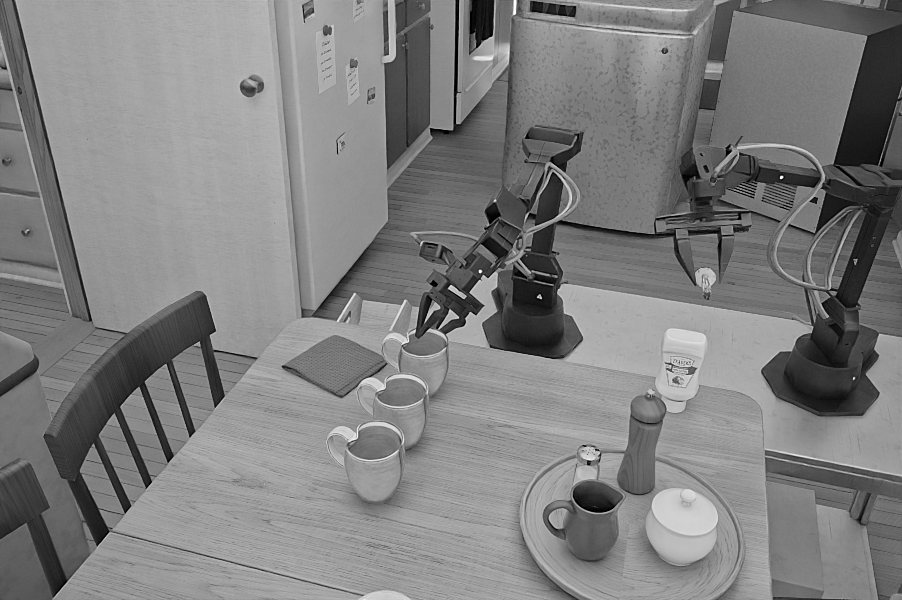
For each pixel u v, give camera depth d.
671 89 3.301
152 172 2.573
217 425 1.384
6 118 2.904
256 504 1.231
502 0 5.588
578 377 1.513
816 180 1.418
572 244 3.618
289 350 1.574
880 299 3.248
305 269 2.821
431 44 4.520
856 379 1.615
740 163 1.404
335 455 1.237
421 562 1.141
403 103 4.148
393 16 3.044
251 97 2.348
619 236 3.688
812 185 1.422
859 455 1.490
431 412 1.421
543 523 1.166
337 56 2.745
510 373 1.521
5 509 1.099
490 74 5.235
